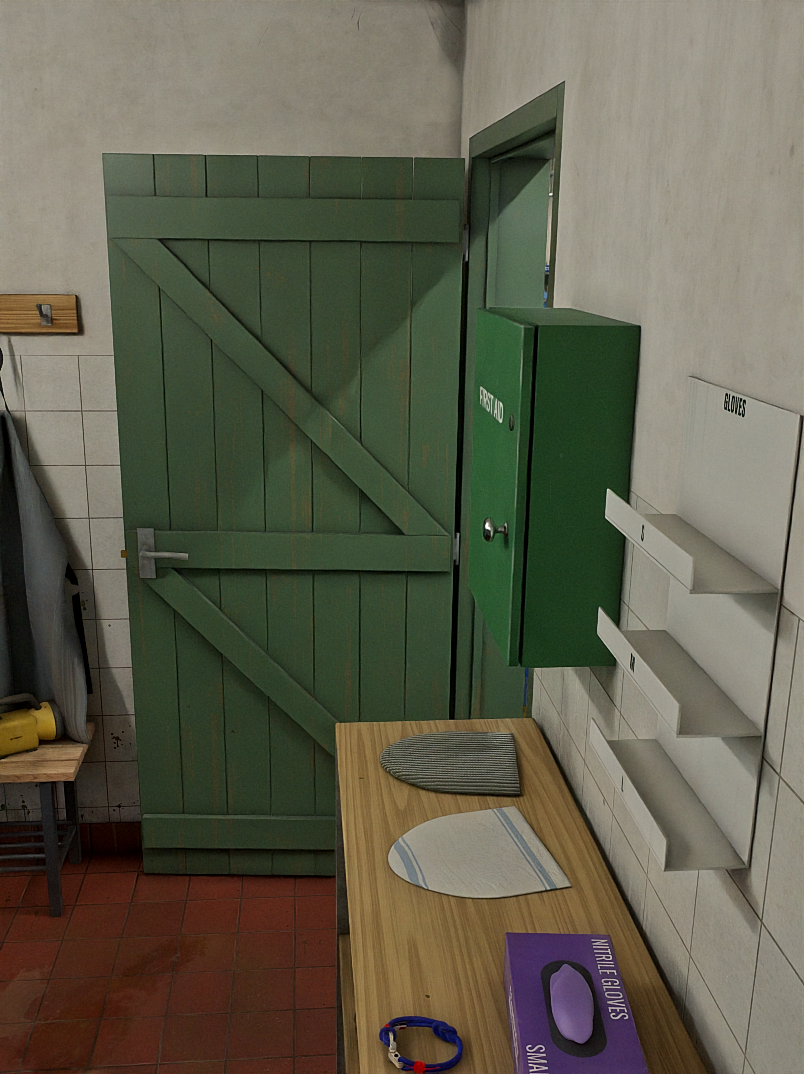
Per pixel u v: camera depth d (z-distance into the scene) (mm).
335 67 2716
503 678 3002
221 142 2741
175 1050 2465
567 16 1671
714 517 1085
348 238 2621
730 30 1042
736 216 1032
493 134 2317
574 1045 1042
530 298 2719
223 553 2842
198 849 3109
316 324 2698
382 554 2842
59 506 2962
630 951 1282
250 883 3108
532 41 1922
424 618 2913
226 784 3056
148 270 2644
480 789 1643
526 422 1345
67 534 2985
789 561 927
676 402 1203
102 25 2643
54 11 2626
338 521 2839
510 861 1456
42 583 2877
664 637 1210
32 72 2659
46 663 2928
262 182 2605
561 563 1400
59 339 2840
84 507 2969
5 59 2645
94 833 3233
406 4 2690
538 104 1879
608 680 1484
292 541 2833
